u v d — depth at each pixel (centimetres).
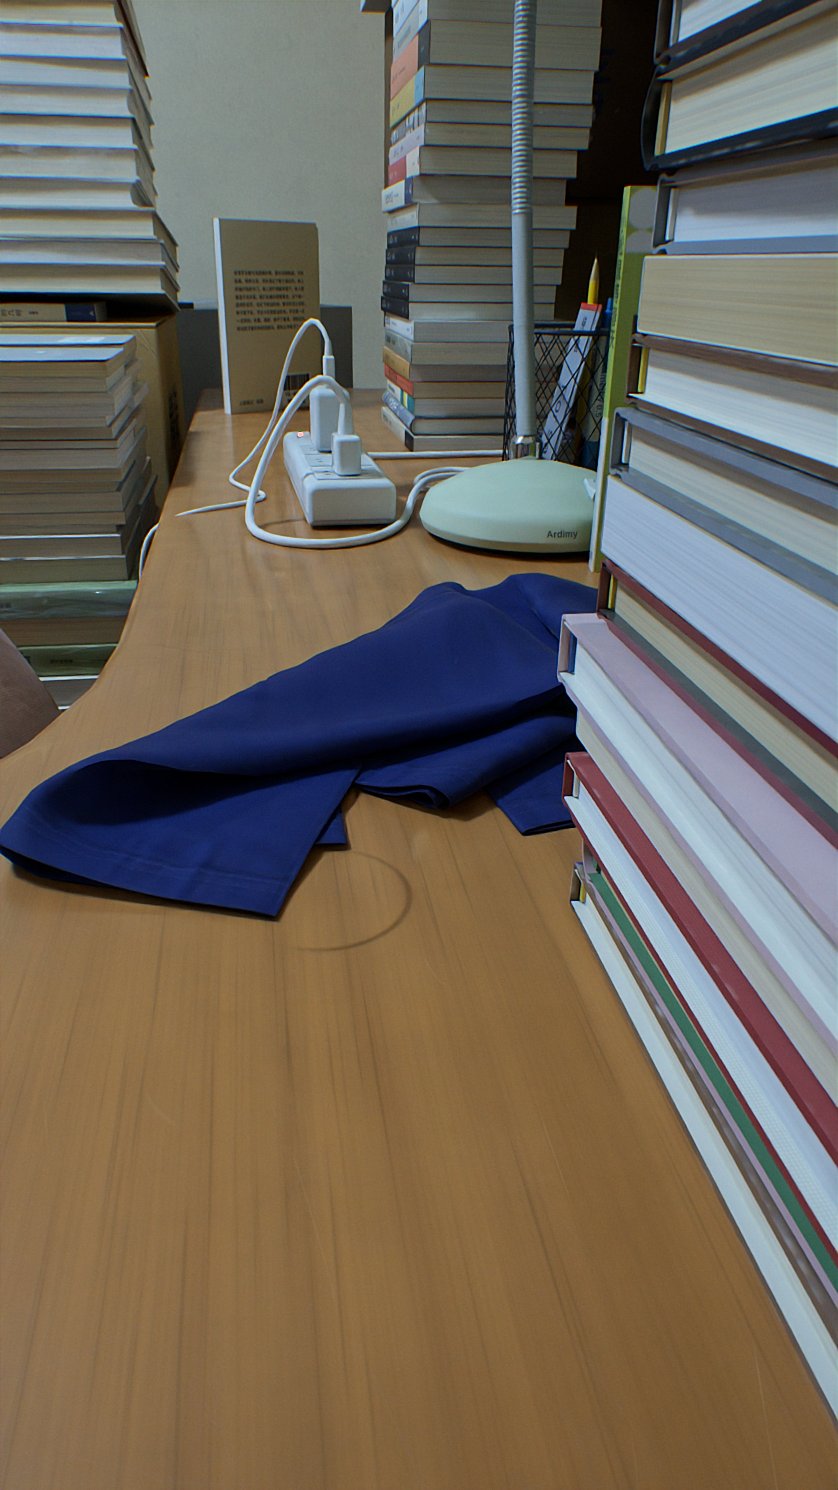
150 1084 22.0
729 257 18.3
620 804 23.5
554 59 81.8
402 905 28.3
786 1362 16.6
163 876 28.9
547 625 47.3
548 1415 15.8
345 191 243.5
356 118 237.3
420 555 62.6
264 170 239.1
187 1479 14.9
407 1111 21.4
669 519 20.5
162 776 33.6
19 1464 15.1
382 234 248.8
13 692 50.0
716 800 16.9
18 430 78.0
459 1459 15.2
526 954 26.4
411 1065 22.7
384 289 107.3
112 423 80.4
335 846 31.2
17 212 110.4
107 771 31.6
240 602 53.5
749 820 15.9
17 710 49.7
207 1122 21.1
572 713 38.5
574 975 25.6
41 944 26.5
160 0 222.1
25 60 105.7
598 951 26.1
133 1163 20.1
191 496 77.6
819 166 16.0
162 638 48.2
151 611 51.9
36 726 50.8
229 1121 21.1
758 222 17.9
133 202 113.7
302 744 34.4
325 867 30.1
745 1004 17.2
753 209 18.1
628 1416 15.8
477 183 86.9
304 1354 16.6
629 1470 15.1
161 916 27.7
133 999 24.6
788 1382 16.3
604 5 101.2
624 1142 20.7
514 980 25.4
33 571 81.4
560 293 114.3
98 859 29.3
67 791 30.7
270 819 31.7
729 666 18.2
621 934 24.3
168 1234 18.7
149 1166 20.0
